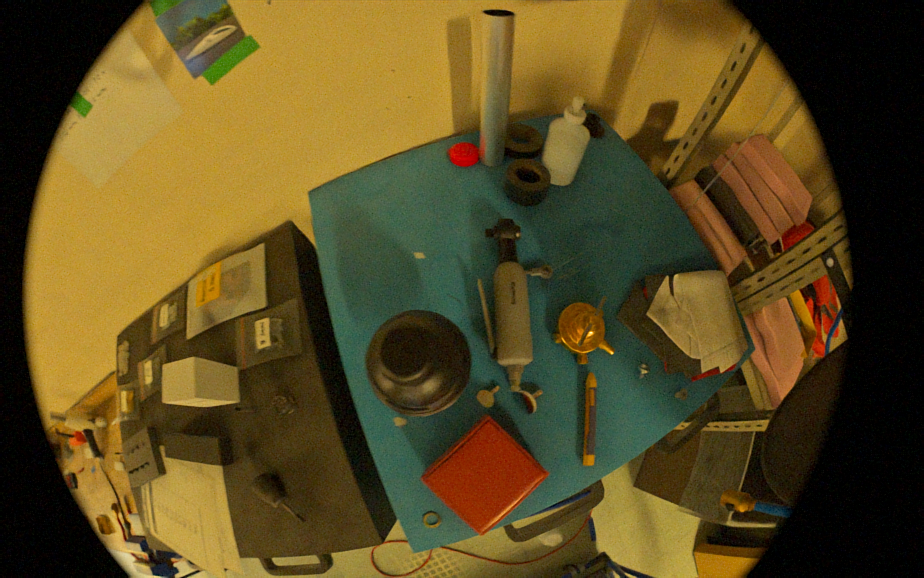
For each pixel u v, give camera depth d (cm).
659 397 30.1
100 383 55.1
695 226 47.0
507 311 32.3
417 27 28.8
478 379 33.8
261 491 29.9
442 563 100.3
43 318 24.6
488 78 30.0
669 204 40.0
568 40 36.1
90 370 47.4
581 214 40.5
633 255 37.4
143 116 19.9
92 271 30.0
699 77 49.4
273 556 28.6
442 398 25.2
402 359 22.2
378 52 30.5
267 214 47.2
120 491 46.2
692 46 38.1
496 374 33.8
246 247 51.2
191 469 33.7
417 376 21.8
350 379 35.1
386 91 36.8
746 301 34.8
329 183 47.1
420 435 32.0
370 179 46.3
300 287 43.8
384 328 26.0
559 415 31.3
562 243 39.0
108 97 14.1
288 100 31.2
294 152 39.2
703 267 35.5
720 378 29.3
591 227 39.5
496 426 27.9
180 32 14.8
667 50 39.7
